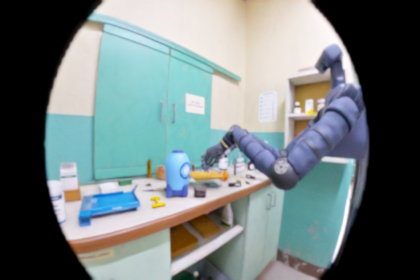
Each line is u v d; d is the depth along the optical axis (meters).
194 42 1.236
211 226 0.939
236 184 0.939
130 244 0.450
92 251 0.345
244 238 0.979
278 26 1.433
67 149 0.694
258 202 1.042
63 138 0.677
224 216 0.978
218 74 1.460
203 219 1.020
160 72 1.011
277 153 0.926
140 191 0.736
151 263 0.503
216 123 1.477
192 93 1.211
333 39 1.034
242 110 1.777
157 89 1.004
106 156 0.811
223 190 0.818
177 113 1.124
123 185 0.789
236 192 0.796
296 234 1.313
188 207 0.598
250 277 1.066
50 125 0.620
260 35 1.605
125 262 0.438
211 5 1.345
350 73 0.961
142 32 0.885
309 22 1.184
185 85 1.160
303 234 1.263
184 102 1.162
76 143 0.726
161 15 1.011
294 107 1.338
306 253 1.224
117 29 0.785
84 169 0.759
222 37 1.474
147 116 0.968
